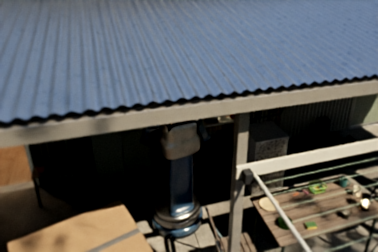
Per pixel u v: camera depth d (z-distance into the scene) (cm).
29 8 281.0
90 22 263.8
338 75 217.7
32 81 184.3
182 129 339.3
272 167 239.8
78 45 227.9
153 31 260.1
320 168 523.8
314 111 592.3
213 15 299.4
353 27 299.0
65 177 477.3
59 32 239.9
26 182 470.7
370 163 540.9
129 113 165.9
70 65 199.8
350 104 616.4
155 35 253.6
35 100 167.0
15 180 474.2
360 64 232.8
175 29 265.4
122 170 453.8
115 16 279.3
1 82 181.0
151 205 439.5
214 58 227.5
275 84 201.6
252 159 442.6
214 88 191.4
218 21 286.7
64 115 166.1
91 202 441.1
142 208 434.3
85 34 241.1
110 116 162.6
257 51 239.3
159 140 361.0
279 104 196.2
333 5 360.8
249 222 419.1
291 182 490.8
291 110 573.7
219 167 515.8
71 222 290.7
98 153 431.1
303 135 605.2
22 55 208.2
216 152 498.6
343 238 402.3
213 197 456.4
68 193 454.7
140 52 226.2
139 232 283.5
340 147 256.1
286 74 215.4
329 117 610.2
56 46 221.7
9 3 288.5
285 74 215.1
